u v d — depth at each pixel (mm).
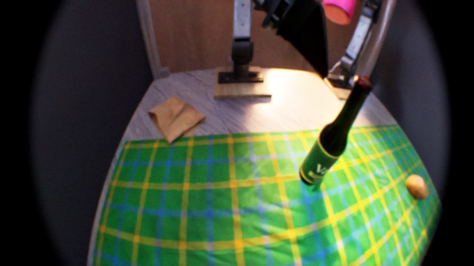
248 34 403
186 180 287
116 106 319
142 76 464
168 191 267
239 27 394
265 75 602
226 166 315
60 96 123
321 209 251
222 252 204
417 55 274
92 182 208
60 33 91
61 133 130
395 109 480
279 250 206
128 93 379
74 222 128
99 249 153
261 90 492
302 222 237
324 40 141
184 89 511
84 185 181
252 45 425
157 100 467
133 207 232
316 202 261
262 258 198
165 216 233
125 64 346
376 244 176
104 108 267
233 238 220
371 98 596
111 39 258
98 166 236
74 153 163
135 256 172
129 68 372
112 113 301
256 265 191
